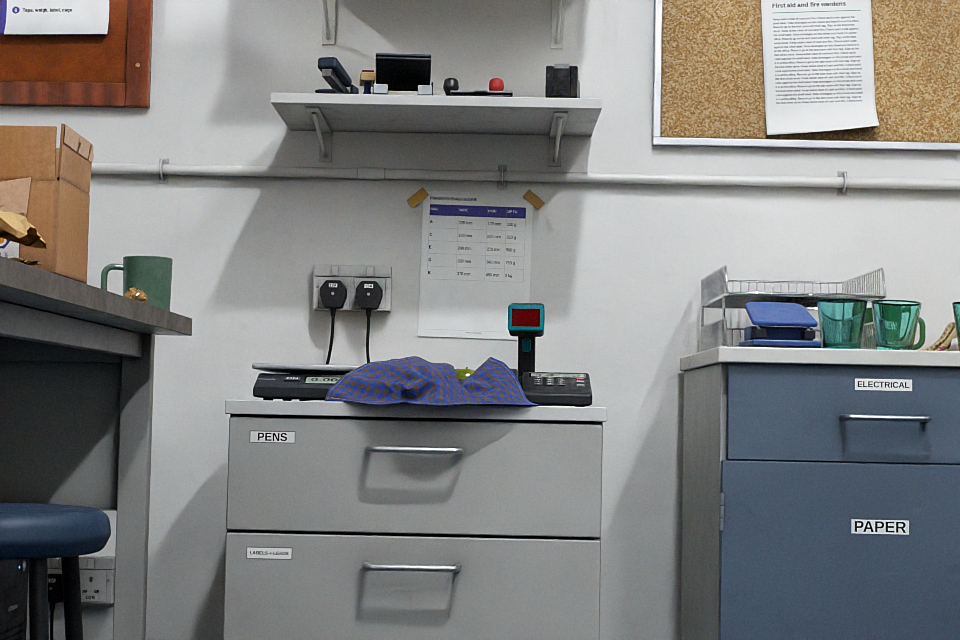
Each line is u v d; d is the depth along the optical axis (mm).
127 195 3077
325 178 3075
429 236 3064
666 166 3070
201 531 3040
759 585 2510
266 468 2467
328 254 3067
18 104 3071
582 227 3065
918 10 3071
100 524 1903
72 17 3082
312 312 3061
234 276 3066
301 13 3093
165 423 3052
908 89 3062
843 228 3061
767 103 3063
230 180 3076
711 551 2612
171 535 3040
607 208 3067
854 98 3062
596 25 3087
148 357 2708
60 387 2735
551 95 2801
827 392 2528
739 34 3071
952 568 2508
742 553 2513
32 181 1890
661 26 3067
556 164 3068
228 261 3068
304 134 3080
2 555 1803
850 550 2511
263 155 3079
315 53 3089
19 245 1886
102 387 2734
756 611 2507
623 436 3043
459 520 2460
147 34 3073
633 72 3081
